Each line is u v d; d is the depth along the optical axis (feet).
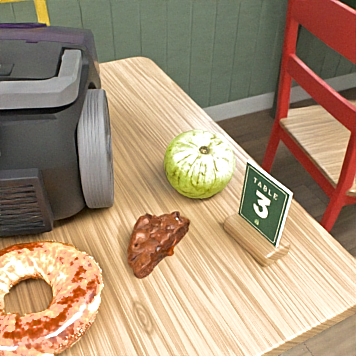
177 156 1.820
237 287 1.603
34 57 1.552
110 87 2.731
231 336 1.452
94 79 1.836
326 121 4.269
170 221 1.735
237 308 1.535
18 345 1.260
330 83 7.583
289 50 3.780
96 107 1.602
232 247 1.751
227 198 1.973
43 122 1.441
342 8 2.904
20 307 1.513
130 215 1.873
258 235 1.709
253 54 6.406
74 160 1.549
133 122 2.432
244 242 1.715
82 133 1.556
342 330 4.156
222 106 6.779
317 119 4.293
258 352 1.412
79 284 1.418
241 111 7.037
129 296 1.560
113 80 2.803
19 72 1.455
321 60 7.125
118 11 5.081
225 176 1.830
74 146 1.531
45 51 1.607
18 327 1.296
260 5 5.913
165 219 1.746
